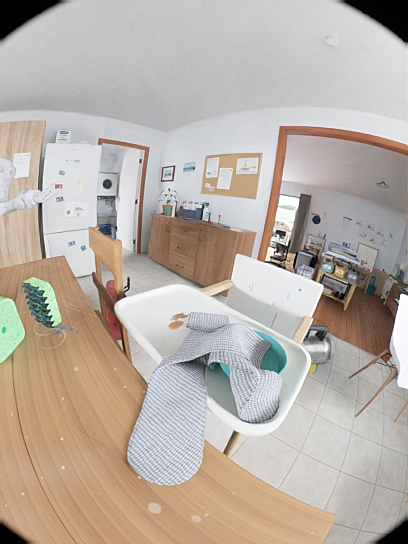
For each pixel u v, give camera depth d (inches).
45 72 18.93
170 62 31.64
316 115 45.30
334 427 27.90
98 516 2.35
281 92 41.44
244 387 8.51
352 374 43.78
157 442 6.66
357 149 60.60
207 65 33.18
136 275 96.17
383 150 46.83
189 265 91.79
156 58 28.87
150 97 55.83
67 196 62.24
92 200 71.99
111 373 10.33
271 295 24.26
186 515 3.36
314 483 16.29
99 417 7.28
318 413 32.59
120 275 21.22
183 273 96.32
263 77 35.22
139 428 7.20
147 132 96.02
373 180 88.06
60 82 28.50
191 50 25.60
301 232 206.34
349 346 57.76
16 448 3.38
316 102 39.77
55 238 65.38
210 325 15.82
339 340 61.54
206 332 15.14
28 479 2.33
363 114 31.85
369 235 150.12
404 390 31.77
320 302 94.54
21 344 9.71
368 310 91.76
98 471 4.50
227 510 3.66
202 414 8.30
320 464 20.01
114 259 18.67
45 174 50.33
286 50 19.11
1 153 33.98
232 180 81.64
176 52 26.46
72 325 13.57
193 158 94.56
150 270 105.32
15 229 54.39
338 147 69.14
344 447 22.13
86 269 82.94
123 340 25.30
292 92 39.21
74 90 37.45
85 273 83.22
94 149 60.90
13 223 52.63
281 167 65.09
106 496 3.45
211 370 11.29
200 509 3.70
